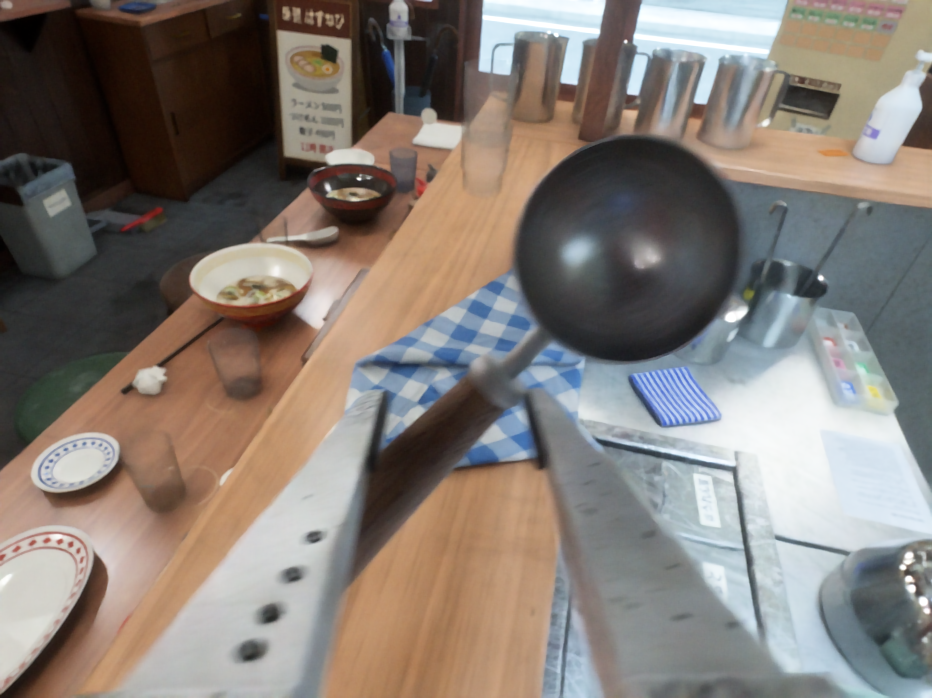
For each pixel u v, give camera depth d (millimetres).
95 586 674
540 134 1252
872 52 2456
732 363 1104
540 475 548
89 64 2736
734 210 126
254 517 492
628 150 132
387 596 448
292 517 104
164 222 2937
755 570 586
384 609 440
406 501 147
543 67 1230
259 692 69
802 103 2760
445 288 776
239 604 85
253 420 882
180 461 815
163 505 760
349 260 1246
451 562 473
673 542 97
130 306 2402
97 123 2840
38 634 625
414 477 145
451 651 421
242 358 985
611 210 149
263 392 928
